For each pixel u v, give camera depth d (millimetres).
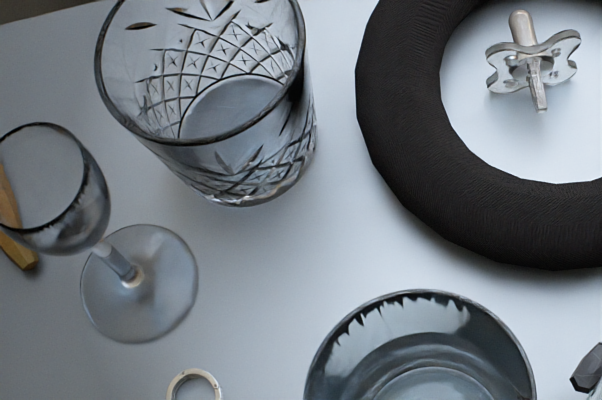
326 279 499
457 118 527
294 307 494
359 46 542
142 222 509
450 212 473
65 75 538
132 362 485
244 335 489
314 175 517
